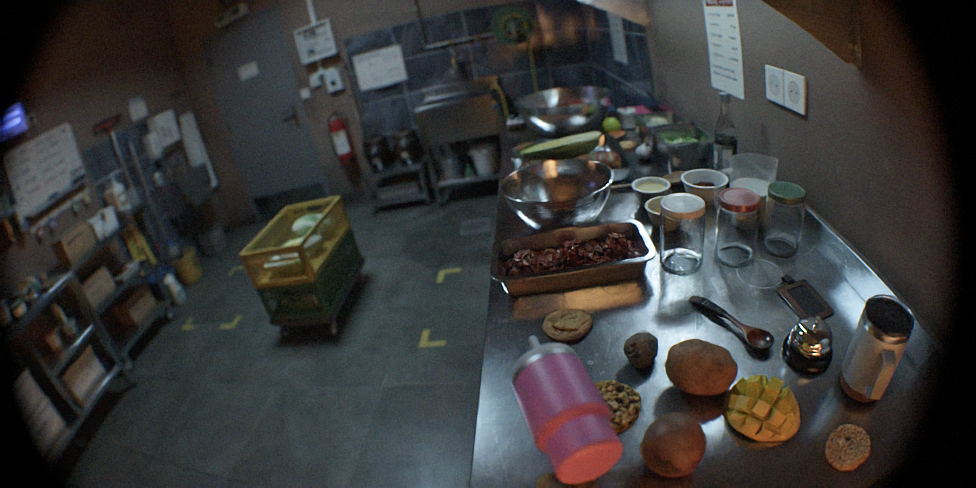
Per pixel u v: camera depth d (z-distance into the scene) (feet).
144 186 9.568
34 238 5.929
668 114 4.379
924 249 1.233
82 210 7.585
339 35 10.964
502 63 11.093
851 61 1.547
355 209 12.919
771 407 1.348
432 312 7.530
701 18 3.562
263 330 7.972
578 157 3.921
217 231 12.156
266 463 4.958
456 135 10.644
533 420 1.385
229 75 11.614
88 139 7.754
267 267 6.797
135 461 4.918
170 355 7.658
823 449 1.142
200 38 10.976
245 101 12.032
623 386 1.754
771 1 1.508
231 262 11.456
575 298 2.435
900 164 1.362
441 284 8.273
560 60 10.910
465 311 7.373
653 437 1.299
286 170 13.115
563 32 10.524
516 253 2.679
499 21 9.946
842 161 1.924
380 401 5.823
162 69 10.589
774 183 2.259
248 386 6.489
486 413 1.833
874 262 1.699
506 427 1.740
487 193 11.845
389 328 7.345
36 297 4.624
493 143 11.319
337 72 11.338
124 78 8.939
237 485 4.604
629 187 3.547
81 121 7.442
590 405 1.320
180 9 10.436
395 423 5.411
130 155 9.391
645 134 4.188
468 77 11.353
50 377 4.563
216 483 4.624
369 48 11.098
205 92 11.895
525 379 1.511
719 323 1.960
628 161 3.782
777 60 2.429
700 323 2.001
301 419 5.682
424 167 11.763
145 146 10.001
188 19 10.630
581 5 10.104
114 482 4.441
